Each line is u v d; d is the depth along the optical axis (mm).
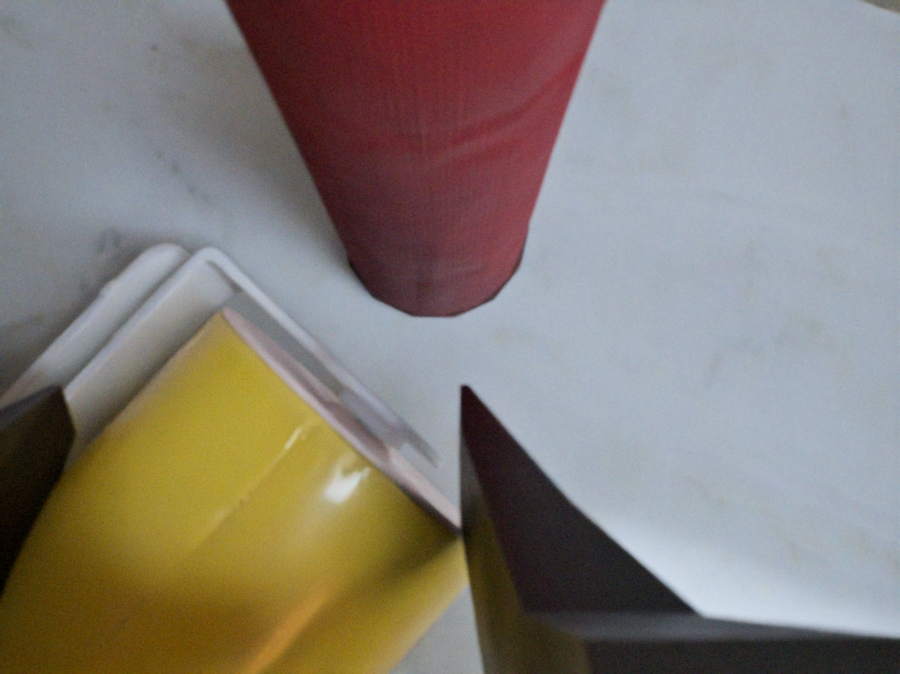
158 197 180
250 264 177
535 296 176
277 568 106
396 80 64
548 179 180
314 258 178
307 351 175
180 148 181
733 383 174
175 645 104
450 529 116
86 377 140
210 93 183
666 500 170
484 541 93
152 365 154
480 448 102
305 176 180
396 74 63
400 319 176
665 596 73
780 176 180
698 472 171
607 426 172
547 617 67
